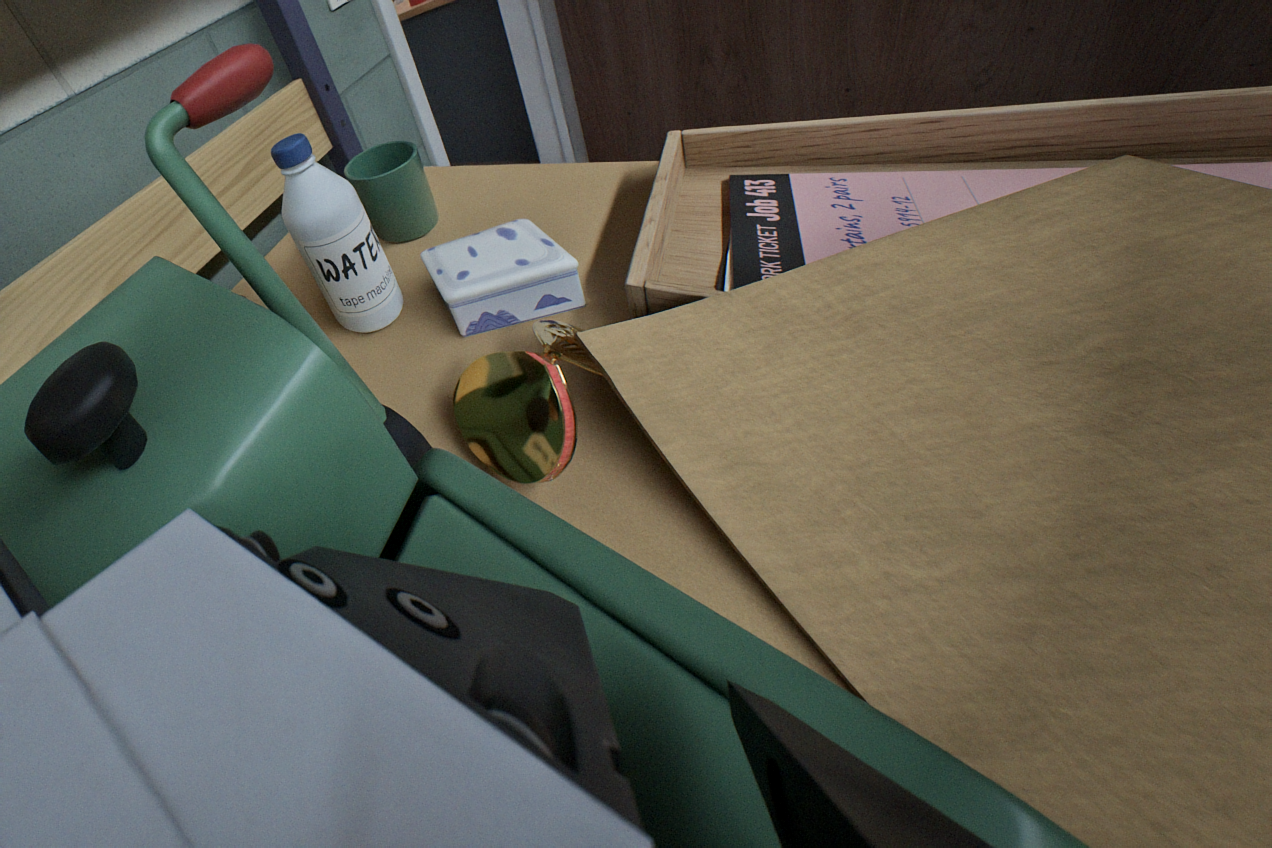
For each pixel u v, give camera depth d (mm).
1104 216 146
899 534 138
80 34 426
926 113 230
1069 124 201
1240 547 109
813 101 959
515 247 281
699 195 293
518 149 1836
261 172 504
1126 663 108
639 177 342
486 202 412
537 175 409
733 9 965
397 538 179
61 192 415
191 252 446
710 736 61
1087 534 121
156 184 423
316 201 298
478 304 280
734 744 60
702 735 61
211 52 519
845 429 157
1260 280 122
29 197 398
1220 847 91
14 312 347
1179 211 138
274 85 580
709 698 64
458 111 1942
